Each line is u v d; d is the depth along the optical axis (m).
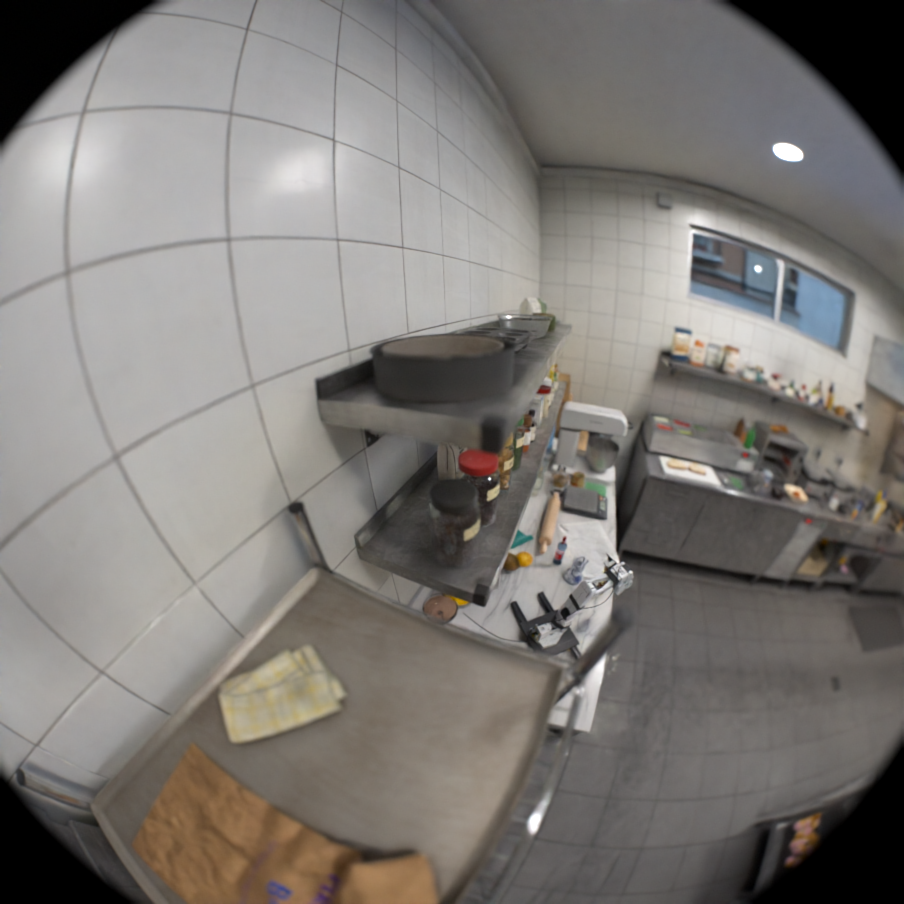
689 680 1.165
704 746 0.752
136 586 0.217
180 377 0.251
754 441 1.580
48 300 0.084
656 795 0.623
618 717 1.118
